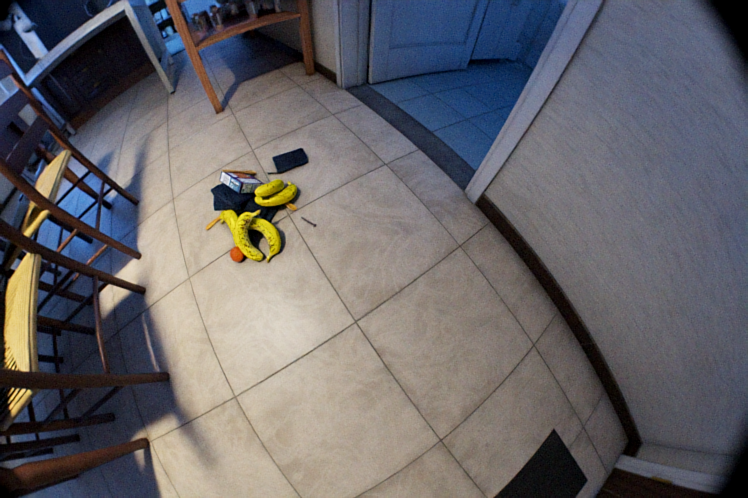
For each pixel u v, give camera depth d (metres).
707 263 0.162
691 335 0.209
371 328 0.644
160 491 0.364
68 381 0.209
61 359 0.465
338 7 0.712
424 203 0.821
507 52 1.434
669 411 0.256
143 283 0.661
